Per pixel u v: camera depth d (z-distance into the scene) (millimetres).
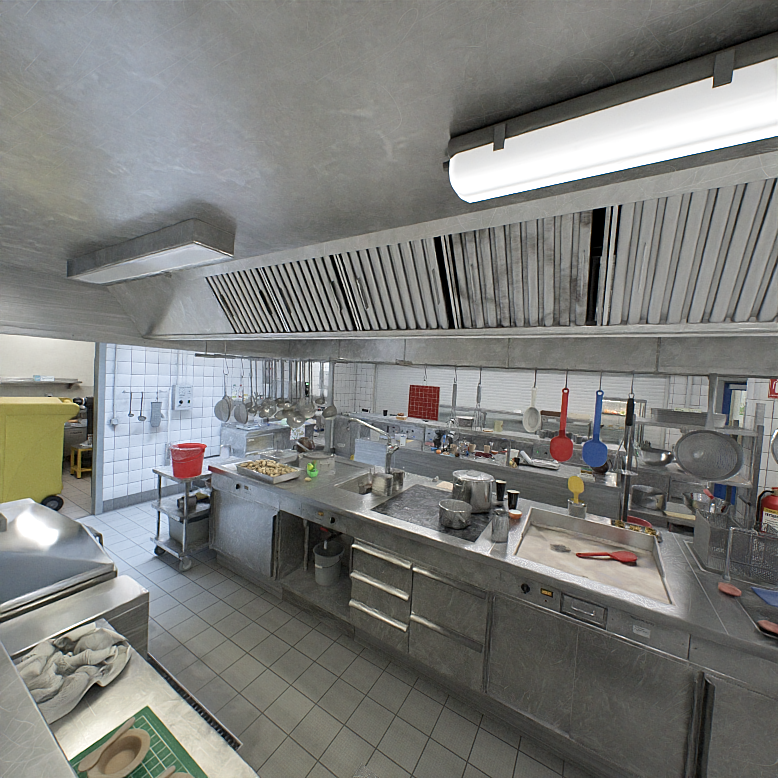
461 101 668
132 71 644
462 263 1237
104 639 1074
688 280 967
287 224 1283
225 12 526
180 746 838
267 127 772
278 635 2352
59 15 546
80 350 6452
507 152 704
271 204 1134
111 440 4065
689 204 880
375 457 4727
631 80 592
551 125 661
